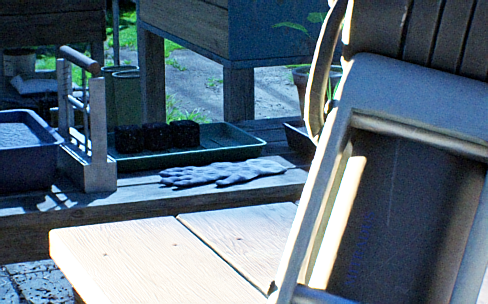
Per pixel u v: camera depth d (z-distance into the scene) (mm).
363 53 422
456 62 415
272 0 3054
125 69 4918
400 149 410
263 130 2718
